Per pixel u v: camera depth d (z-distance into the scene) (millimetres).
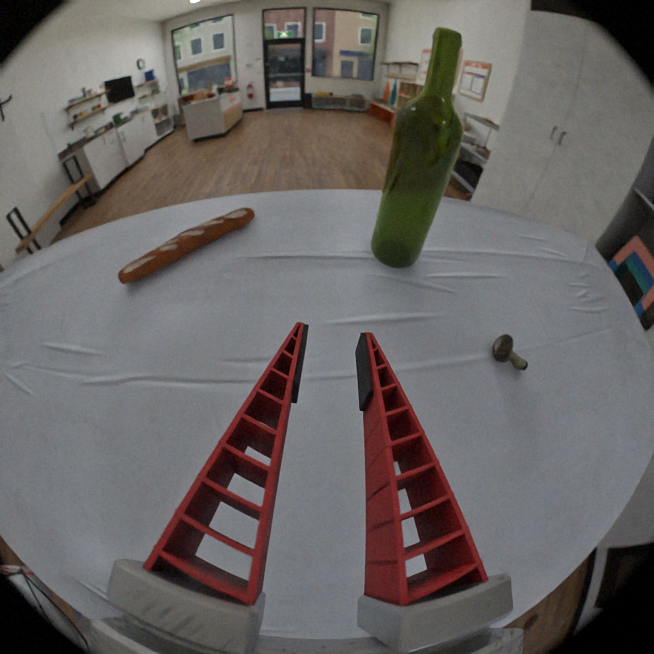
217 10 1962
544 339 265
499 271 339
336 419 213
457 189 2197
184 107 2551
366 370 81
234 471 57
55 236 1801
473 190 1865
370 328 268
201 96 2613
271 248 339
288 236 356
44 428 159
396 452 60
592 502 109
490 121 1480
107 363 227
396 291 301
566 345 259
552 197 927
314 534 152
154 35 1851
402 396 69
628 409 172
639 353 239
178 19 1832
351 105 4922
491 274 331
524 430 196
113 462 165
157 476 167
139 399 209
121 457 170
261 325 267
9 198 813
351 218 389
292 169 2182
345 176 2107
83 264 332
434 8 1222
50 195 1535
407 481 51
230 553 135
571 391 215
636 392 185
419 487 53
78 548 83
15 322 244
